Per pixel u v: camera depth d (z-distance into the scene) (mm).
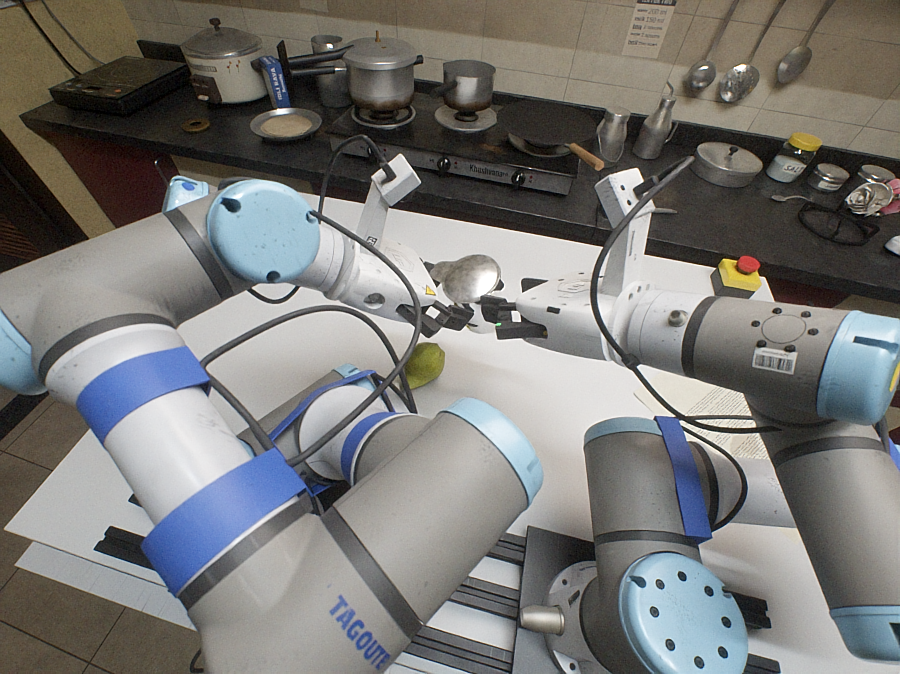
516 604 466
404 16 1268
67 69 1368
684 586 298
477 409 220
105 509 534
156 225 217
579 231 1020
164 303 218
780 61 1091
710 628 281
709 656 271
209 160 1188
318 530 183
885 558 206
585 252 927
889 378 195
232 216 215
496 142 1097
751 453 624
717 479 355
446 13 1230
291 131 1196
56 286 190
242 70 1266
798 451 258
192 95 1408
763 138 1225
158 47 1558
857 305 989
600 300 320
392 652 168
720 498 350
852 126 1152
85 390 183
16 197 1418
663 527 332
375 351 722
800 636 475
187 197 283
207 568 160
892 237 1029
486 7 1190
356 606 160
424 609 175
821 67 1075
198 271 223
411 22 1275
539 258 906
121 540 486
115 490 551
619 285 312
